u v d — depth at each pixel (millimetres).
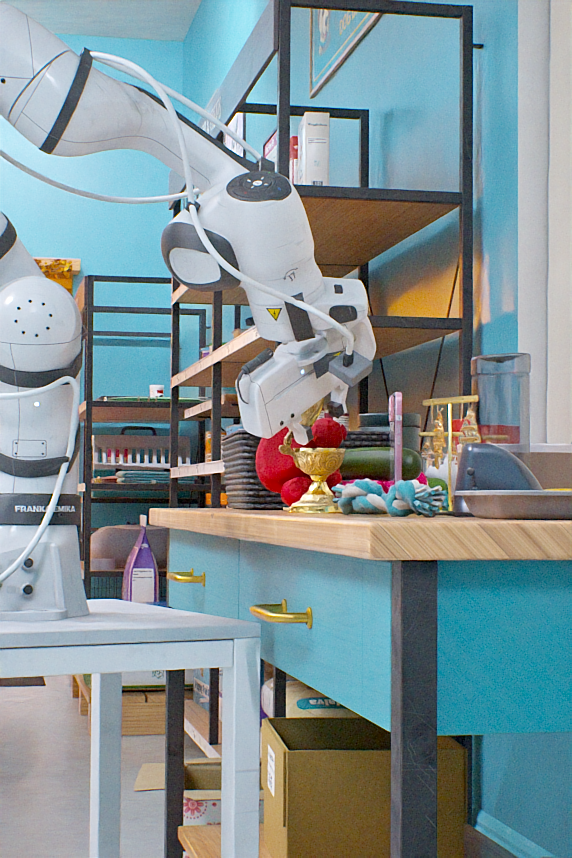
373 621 1277
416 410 3926
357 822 2217
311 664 1512
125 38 8647
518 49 3217
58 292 1712
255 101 6346
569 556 1208
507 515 1317
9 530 1742
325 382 1800
